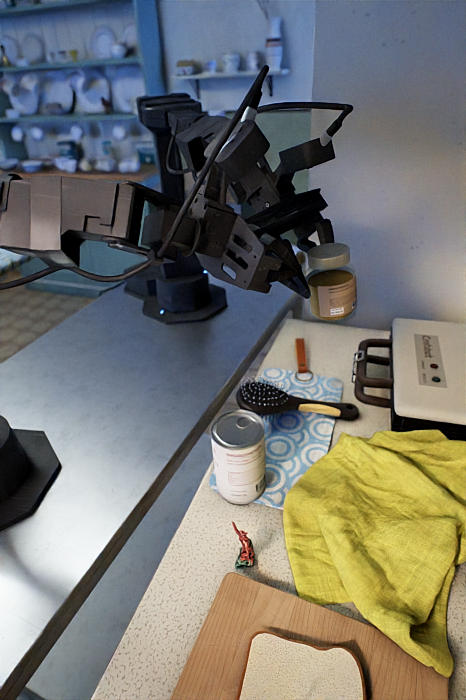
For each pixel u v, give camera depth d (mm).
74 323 1018
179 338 937
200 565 538
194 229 411
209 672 427
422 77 708
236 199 566
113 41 2550
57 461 651
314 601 493
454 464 624
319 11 708
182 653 459
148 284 1076
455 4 648
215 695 411
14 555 538
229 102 2568
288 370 854
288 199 521
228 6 2314
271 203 529
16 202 367
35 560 531
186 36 2458
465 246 823
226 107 2589
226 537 568
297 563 527
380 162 796
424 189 795
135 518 597
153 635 476
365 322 980
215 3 2326
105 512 582
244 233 404
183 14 2405
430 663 408
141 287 1098
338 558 509
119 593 1088
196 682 421
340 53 728
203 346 905
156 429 709
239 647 443
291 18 2248
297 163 464
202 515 597
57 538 554
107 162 2596
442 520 525
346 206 858
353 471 631
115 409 756
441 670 407
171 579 526
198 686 418
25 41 2740
